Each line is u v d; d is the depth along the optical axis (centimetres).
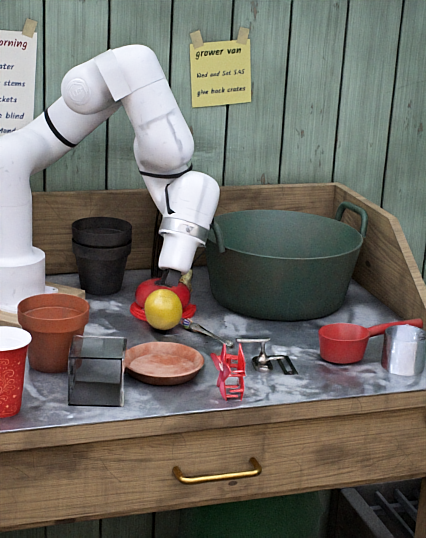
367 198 217.2
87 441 144.7
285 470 158.4
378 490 238.4
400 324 172.0
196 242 162.6
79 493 148.4
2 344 146.0
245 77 199.7
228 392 154.8
